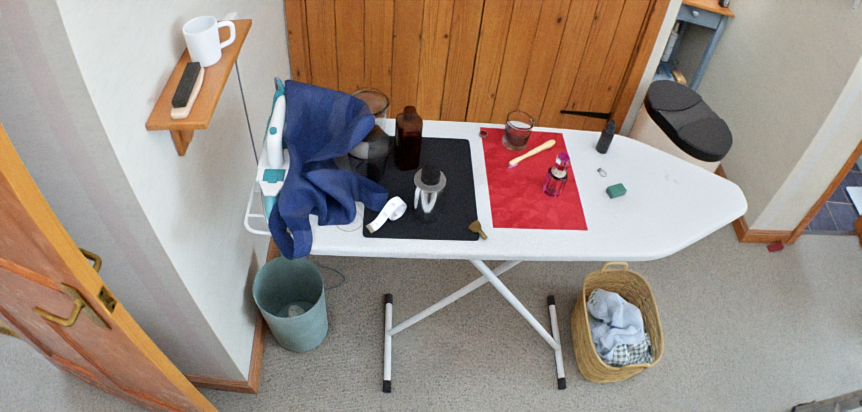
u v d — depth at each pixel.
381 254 0.992
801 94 1.637
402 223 1.018
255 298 1.550
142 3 0.751
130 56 0.743
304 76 2.148
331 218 1.018
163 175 0.937
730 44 2.167
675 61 2.793
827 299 1.945
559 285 1.973
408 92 2.250
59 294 0.753
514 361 1.769
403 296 1.914
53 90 0.613
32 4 0.488
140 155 0.826
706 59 2.324
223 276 1.354
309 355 1.746
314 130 1.063
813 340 1.801
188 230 1.087
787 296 1.958
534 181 1.111
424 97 2.273
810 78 1.559
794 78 1.673
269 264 1.632
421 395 1.679
